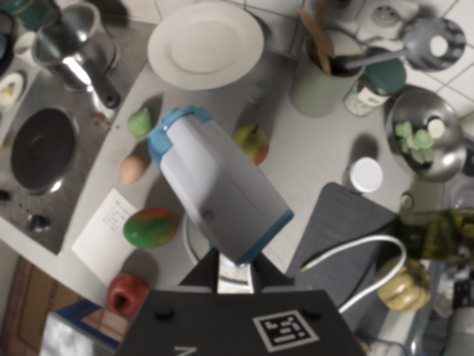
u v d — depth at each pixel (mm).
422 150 415
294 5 356
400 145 400
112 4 477
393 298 319
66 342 354
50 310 1188
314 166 436
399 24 269
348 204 420
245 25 388
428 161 404
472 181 431
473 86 327
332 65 370
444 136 406
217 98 463
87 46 384
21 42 456
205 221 109
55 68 382
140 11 483
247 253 107
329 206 420
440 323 503
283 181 431
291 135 447
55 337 355
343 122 452
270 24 418
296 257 403
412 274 325
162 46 380
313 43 343
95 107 460
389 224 411
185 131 104
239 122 453
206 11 396
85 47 378
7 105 466
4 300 1135
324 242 408
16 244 408
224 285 396
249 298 78
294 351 53
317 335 58
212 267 125
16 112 465
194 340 57
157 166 120
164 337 57
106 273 398
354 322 378
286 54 476
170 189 429
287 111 457
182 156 106
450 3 229
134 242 337
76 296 1211
